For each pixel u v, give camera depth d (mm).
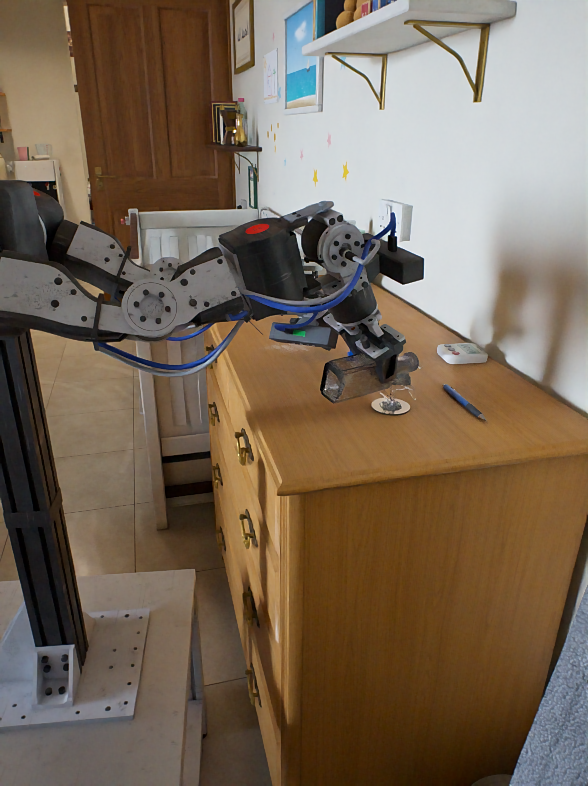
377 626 889
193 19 3578
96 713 894
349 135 1802
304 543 790
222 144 3380
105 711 897
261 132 3012
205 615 1711
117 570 1884
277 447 805
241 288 607
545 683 1090
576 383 934
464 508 837
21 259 555
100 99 3630
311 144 2192
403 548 838
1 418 761
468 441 823
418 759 1051
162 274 857
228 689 1485
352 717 959
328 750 978
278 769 1080
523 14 973
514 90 1014
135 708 913
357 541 812
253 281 619
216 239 2961
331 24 1441
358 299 684
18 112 5009
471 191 1174
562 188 923
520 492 852
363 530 807
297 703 913
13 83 4919
